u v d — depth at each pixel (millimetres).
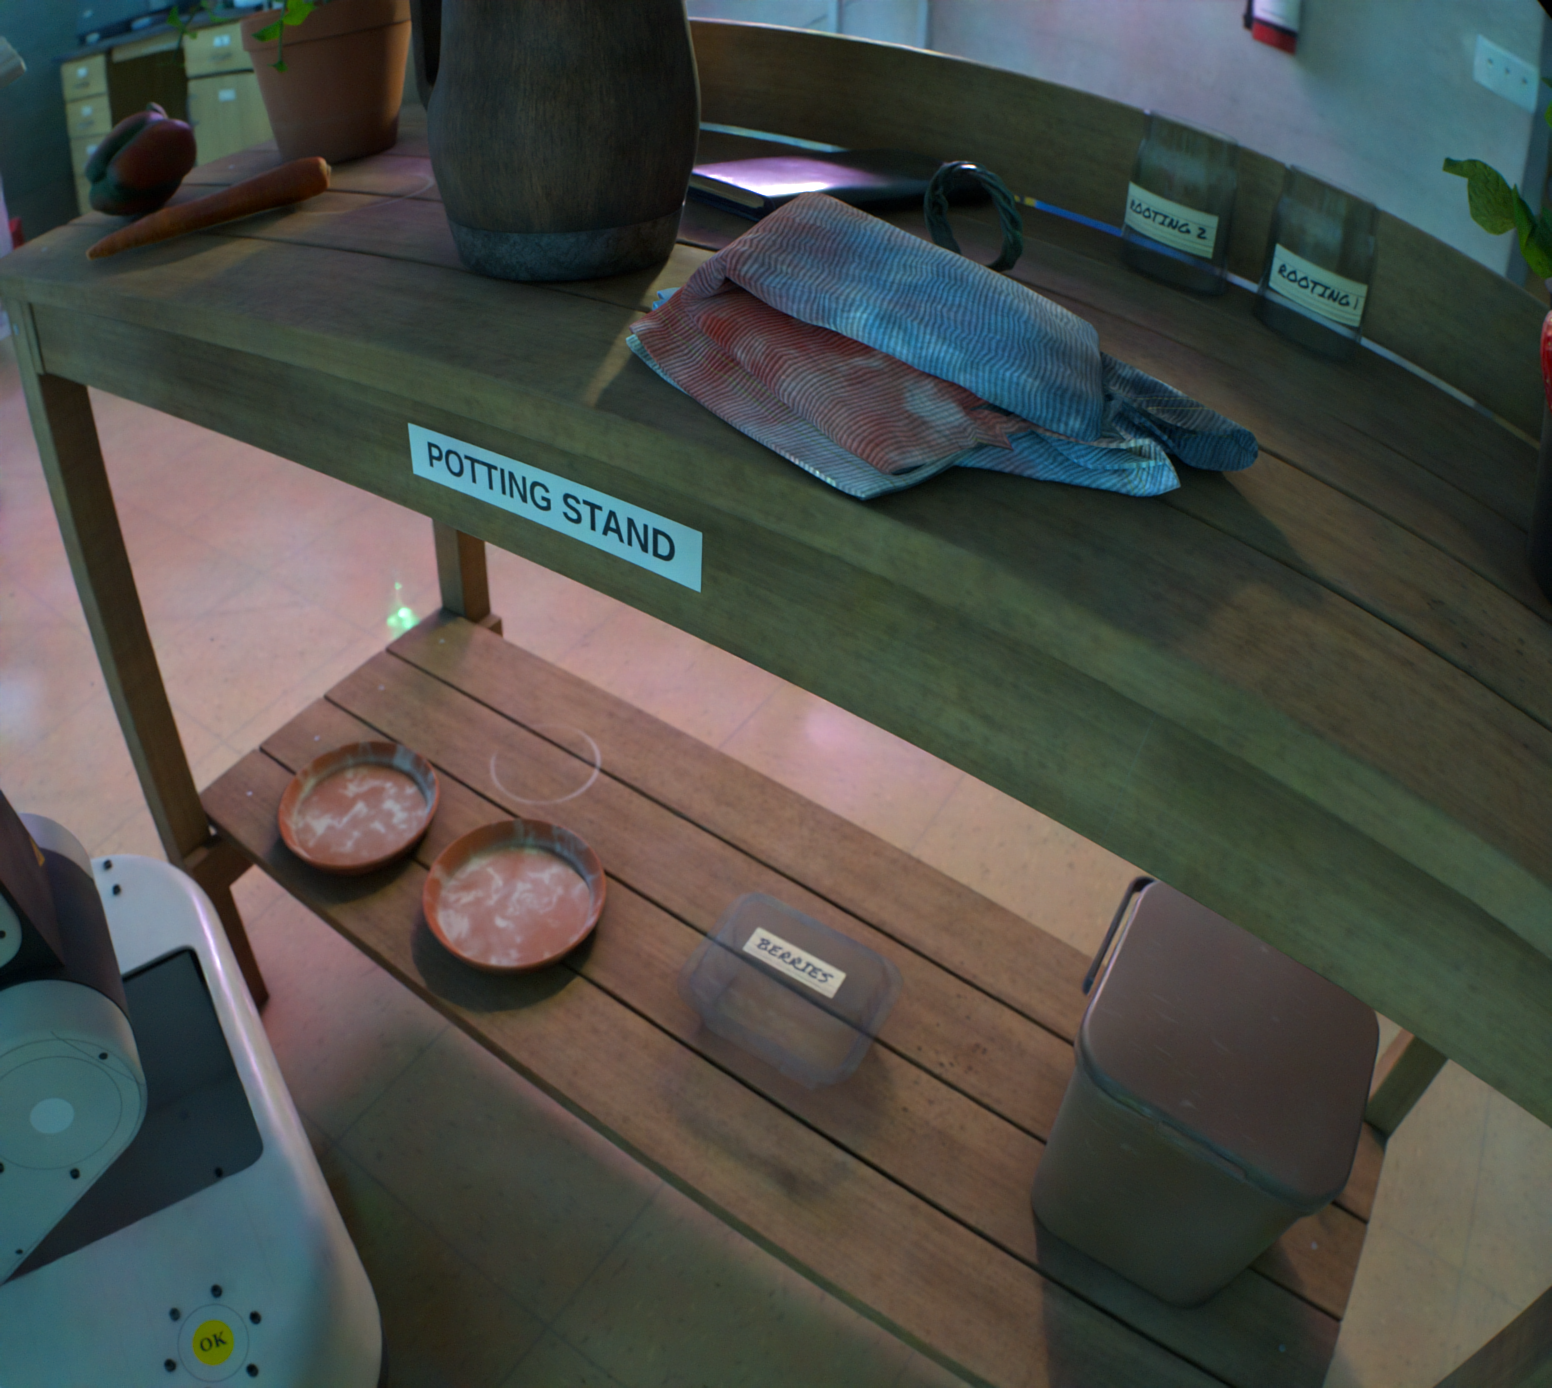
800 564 368
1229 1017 644
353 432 483
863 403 327
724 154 648
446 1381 957
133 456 2221
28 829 639
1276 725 260
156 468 2166
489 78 380
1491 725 261
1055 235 556
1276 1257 733
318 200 599
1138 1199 671
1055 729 337
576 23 362
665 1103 849
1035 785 354
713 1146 824
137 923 820
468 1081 1179
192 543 1932
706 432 347
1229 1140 585
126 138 591
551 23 361
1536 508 320
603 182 412
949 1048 879
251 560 1877
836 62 636
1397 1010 294
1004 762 358
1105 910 1334
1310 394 425
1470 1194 1018
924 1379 955
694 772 1091
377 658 1218
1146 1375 683
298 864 1012
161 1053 857
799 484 325
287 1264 640
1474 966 265
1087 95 543
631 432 354
